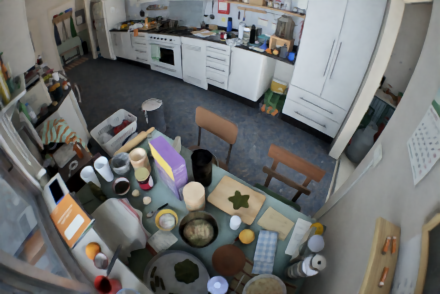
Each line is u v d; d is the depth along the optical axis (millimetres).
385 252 274
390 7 789
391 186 480
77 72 3820
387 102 1700
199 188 863
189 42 2573
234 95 2842
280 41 2159
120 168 961
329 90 1909
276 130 2495
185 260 755
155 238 820
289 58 1944
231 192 1001
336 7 1253
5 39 524
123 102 2793
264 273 729
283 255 793
